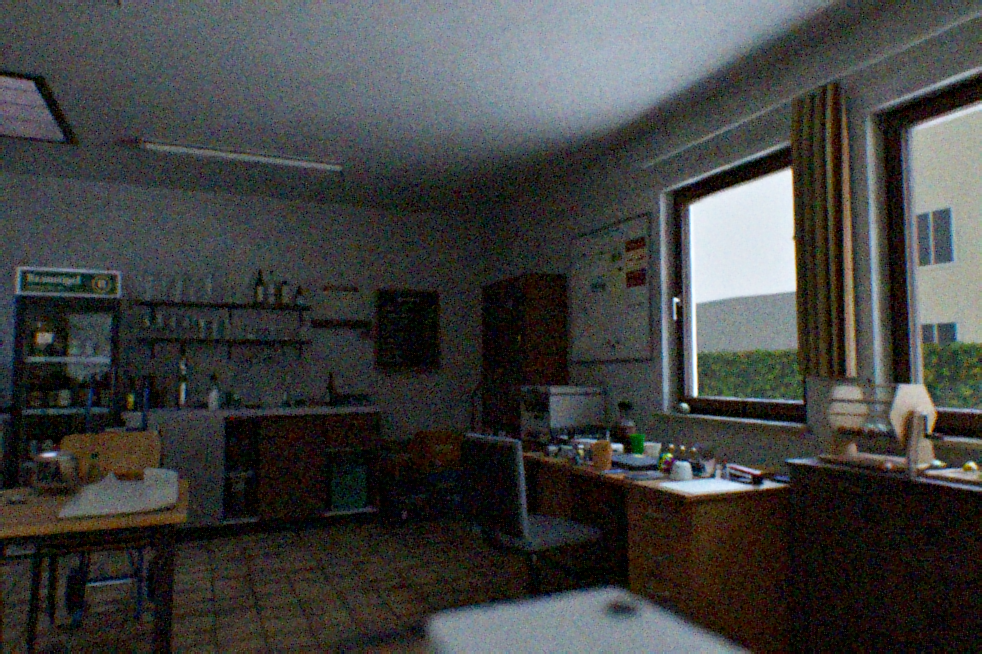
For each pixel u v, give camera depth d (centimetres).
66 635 309.2
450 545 466.7
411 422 609.7
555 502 407.7
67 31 291.1
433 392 619.6
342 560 430.4
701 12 277.0
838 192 280.0
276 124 401.4
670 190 399.6
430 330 620.4
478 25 287.0
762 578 261.1
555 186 519.6
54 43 301.7
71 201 513.9
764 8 274.1
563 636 60.4
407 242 618.1
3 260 494.5
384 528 517.6
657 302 401.0
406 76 336.5
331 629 315.5
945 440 239.4
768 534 263.6
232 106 373.9
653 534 270.8
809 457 299.5
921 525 212.0
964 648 199.4
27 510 224.3
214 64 322.7
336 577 394.9
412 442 602.2
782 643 263.2
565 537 303.8
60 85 345.9
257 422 526.9
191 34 293.9
